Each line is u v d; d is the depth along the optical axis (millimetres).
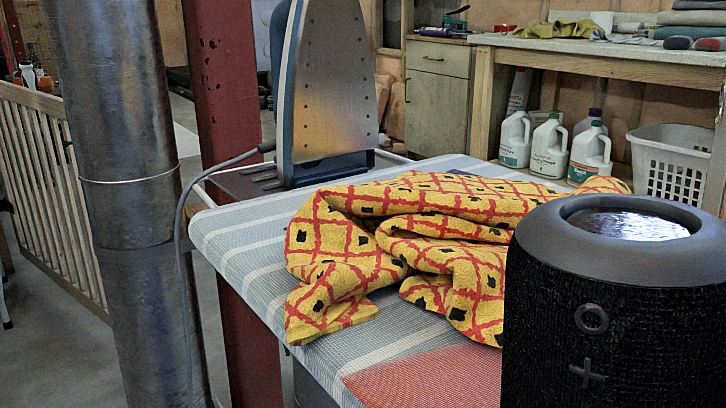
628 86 2689
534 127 2814
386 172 640
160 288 764
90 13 622
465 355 322
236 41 744
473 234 404
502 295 350
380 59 4301
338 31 575
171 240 758
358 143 634
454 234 406
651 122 2627
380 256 392
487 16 3312
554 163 2521
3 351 1779
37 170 1815
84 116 666
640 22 2542
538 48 2335
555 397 209
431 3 3853
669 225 215
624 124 2752
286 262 409
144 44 666
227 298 884
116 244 728
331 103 597
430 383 300
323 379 327
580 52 2177
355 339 339
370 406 284
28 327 1901
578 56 2275
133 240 727
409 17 3969
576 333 195
